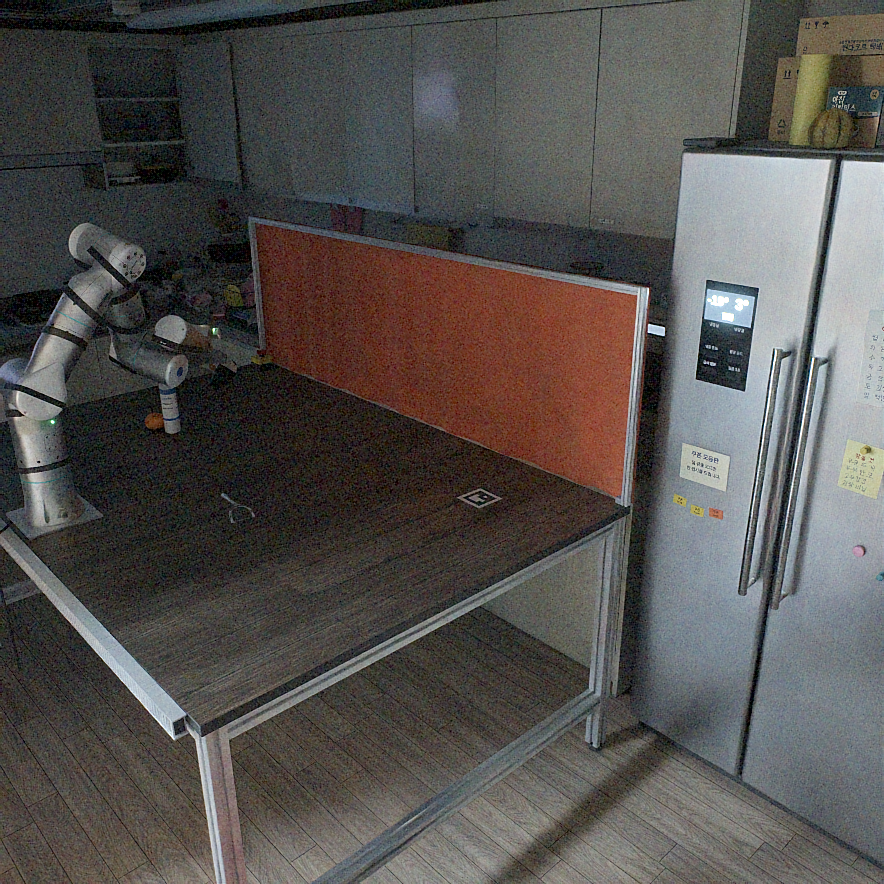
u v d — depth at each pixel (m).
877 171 1.755
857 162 1.779
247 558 2.097
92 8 3.382
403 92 3.373
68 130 4.217
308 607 1.895
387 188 3.597
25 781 2.555
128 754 2.656
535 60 2.867
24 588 3.151
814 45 2.125
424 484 2.484
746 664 2.324
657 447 2.351
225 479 2.527
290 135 4.007
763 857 2.281
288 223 3.225
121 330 2.334
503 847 2.318
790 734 2.279
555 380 2.445
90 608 1.899
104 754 2.657
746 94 2.412
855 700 2.111
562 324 2.372
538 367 2.497
